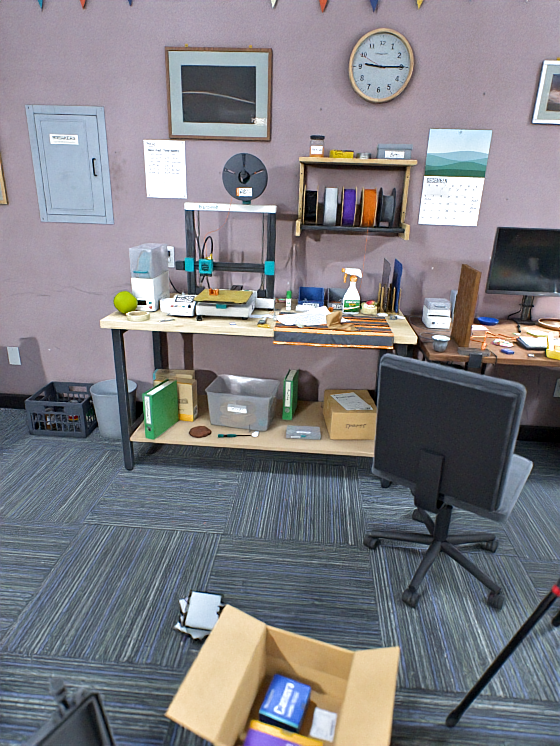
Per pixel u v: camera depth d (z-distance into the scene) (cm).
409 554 196.7
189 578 180.9
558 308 264.3
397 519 217.6
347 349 281.3
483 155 240.6
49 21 234.7
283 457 264.7
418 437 152.0
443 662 151.8
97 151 253.3
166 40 233.8
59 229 269.4
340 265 264.9
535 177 242.7
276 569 186.6
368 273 265.3
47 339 293.1
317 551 196.6
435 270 262.1
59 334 291.4
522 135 236.7
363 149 244.0
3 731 128.7
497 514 150.5
